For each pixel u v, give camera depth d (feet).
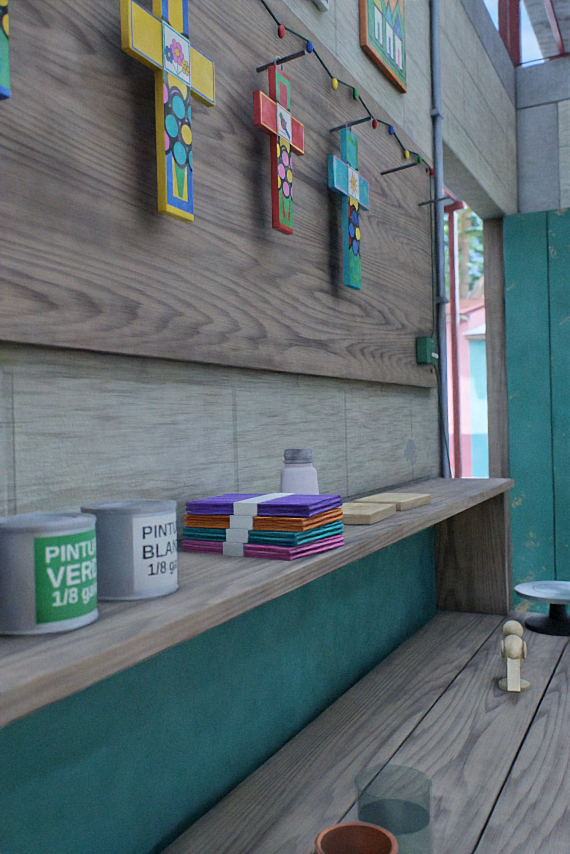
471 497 4.673
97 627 1.816
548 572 9.208
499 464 9.609
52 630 1.766
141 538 2.088
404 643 5.262
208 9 3.194
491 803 3.056
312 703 4.117
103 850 2.605
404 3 5.706
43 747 2.369
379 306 5.007
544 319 9.202
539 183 10.091
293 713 3.911
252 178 3.500
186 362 3.078
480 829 2.868
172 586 2.169
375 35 5.112
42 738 2.366
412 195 5.717
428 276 6.054
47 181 2.337
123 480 2.740
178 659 3.019
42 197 2.317
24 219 2.250
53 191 2.359
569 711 3.987
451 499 4.510
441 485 5.484
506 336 9.384
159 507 2.121
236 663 3.416
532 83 10.120
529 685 4.321
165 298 2.871
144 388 2.862
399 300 5.384
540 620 5.549
